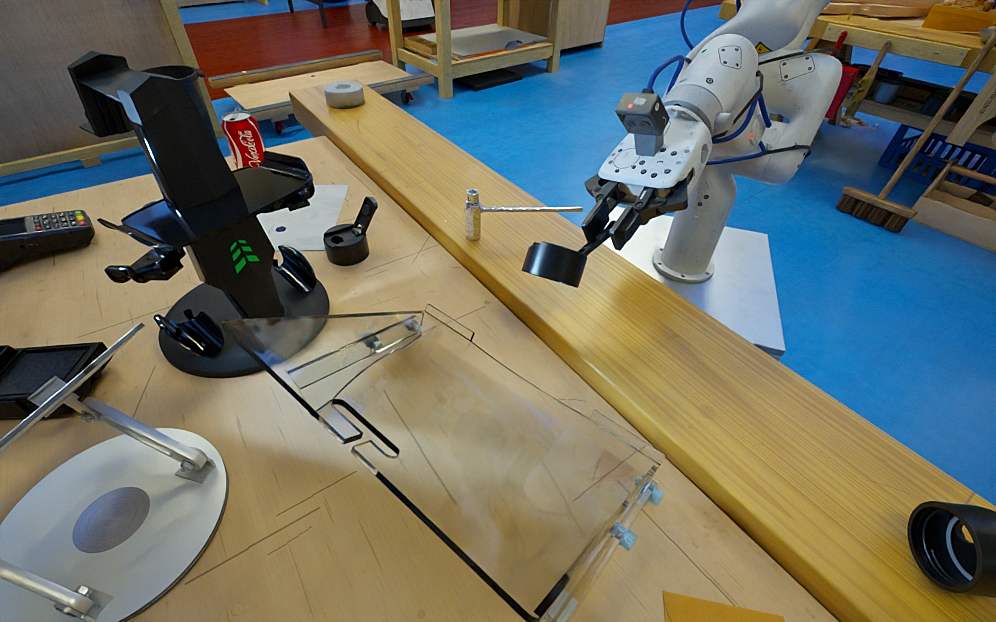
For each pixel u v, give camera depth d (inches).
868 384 55.22
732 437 19.55
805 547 16.35
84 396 22.01
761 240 42.42
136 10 85.97
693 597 16.16
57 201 34.90
